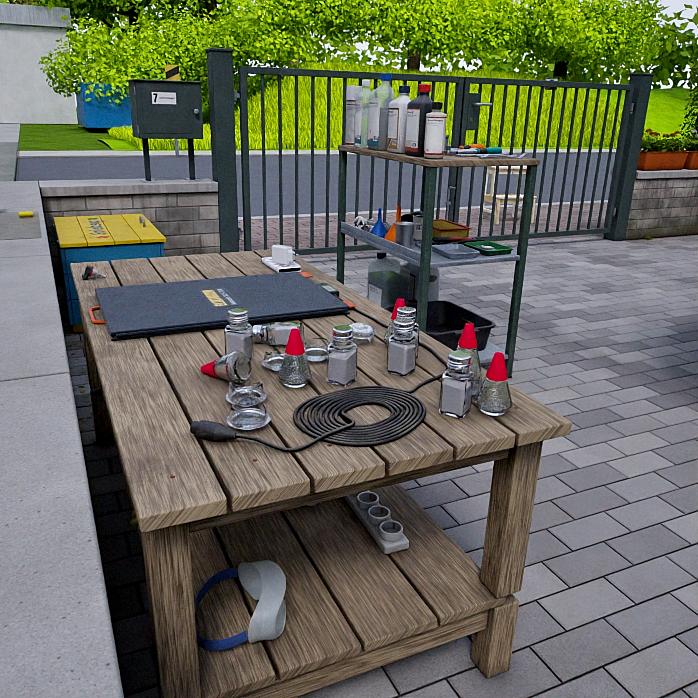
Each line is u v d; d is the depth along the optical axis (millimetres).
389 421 1011
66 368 1201
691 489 1903
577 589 1496
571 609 1436
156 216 3838
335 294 1652
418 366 1255
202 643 1054
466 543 1641
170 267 1910
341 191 2847
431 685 1240
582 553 1617
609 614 1431
